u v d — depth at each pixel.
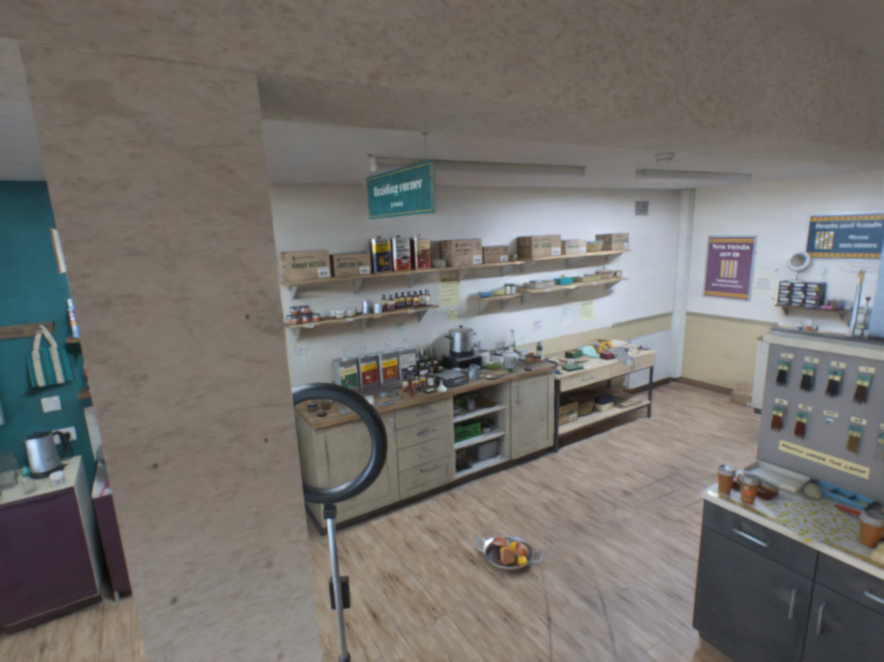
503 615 2.612
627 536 3.225
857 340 2.012
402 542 3.263
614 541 3.181
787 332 2.230
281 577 0.564
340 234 3.623
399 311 3.783
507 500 3.711
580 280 4.821
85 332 0.425
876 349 1.868
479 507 3.634
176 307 0.460
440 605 2.701
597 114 0.698
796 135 1.003
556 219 4.755
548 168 2.919
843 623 1.810
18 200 2.636
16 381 2.760
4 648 2.536
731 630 2.199
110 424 0.447
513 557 3.001
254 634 0.558
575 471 4.103
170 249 0.449
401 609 2.684
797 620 1.949
